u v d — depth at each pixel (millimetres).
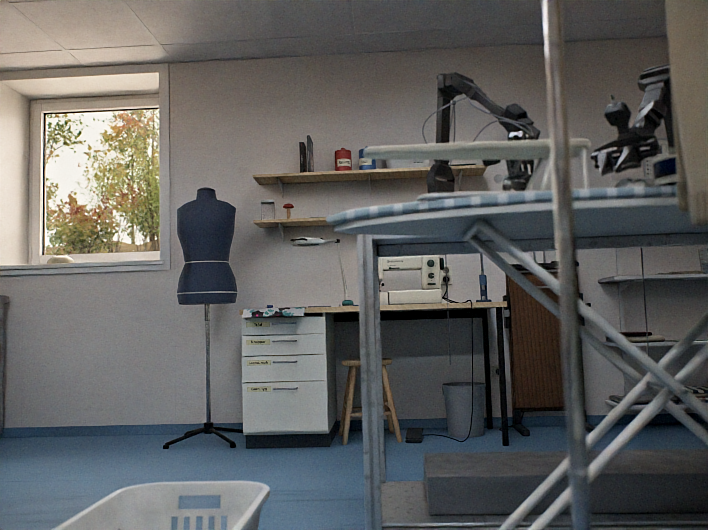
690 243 2066
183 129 4244
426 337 4041
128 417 4110
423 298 3649
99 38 3898
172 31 3834
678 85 1080
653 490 1676
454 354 4023
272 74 4239
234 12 3625
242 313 3492
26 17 3606
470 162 4115
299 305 4104
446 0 3561
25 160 4626
